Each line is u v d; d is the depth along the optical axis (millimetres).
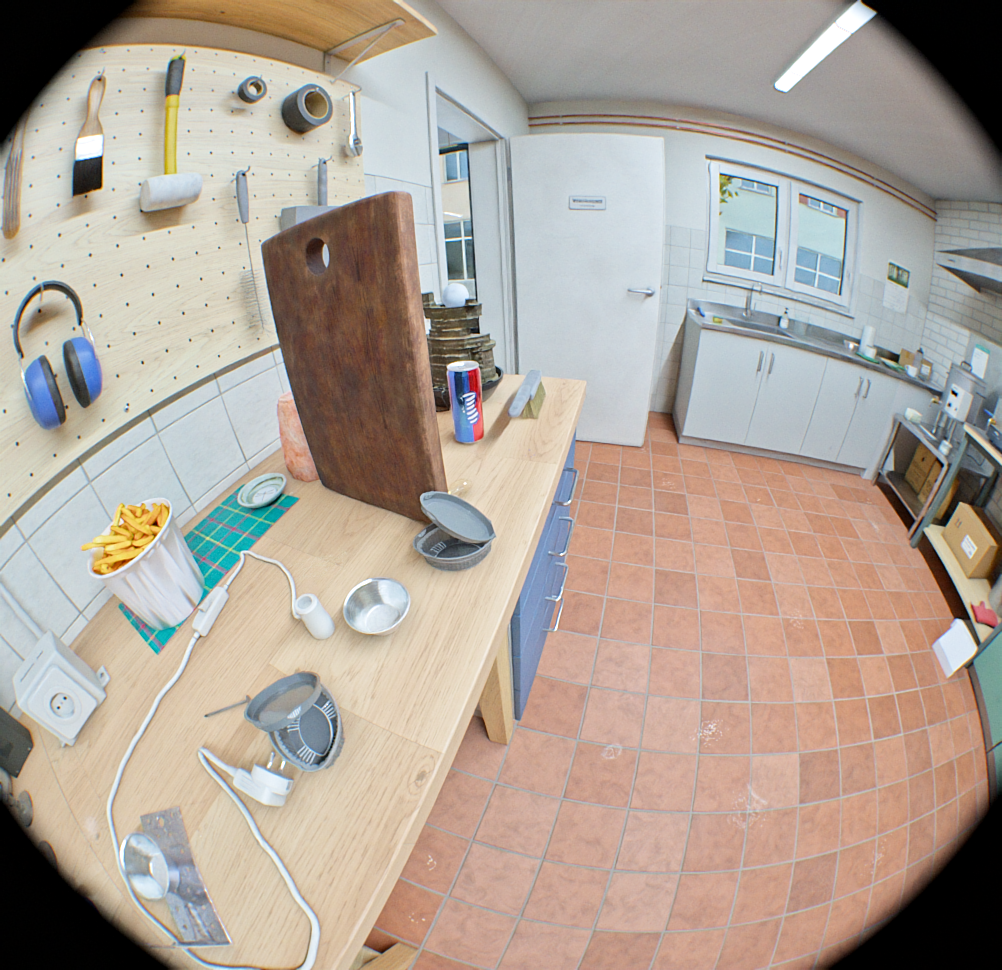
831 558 1359
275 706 215
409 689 291
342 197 674
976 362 841
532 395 709
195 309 433
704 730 866
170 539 315
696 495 1911
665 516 1783
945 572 993
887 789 373
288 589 389
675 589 1388
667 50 812
